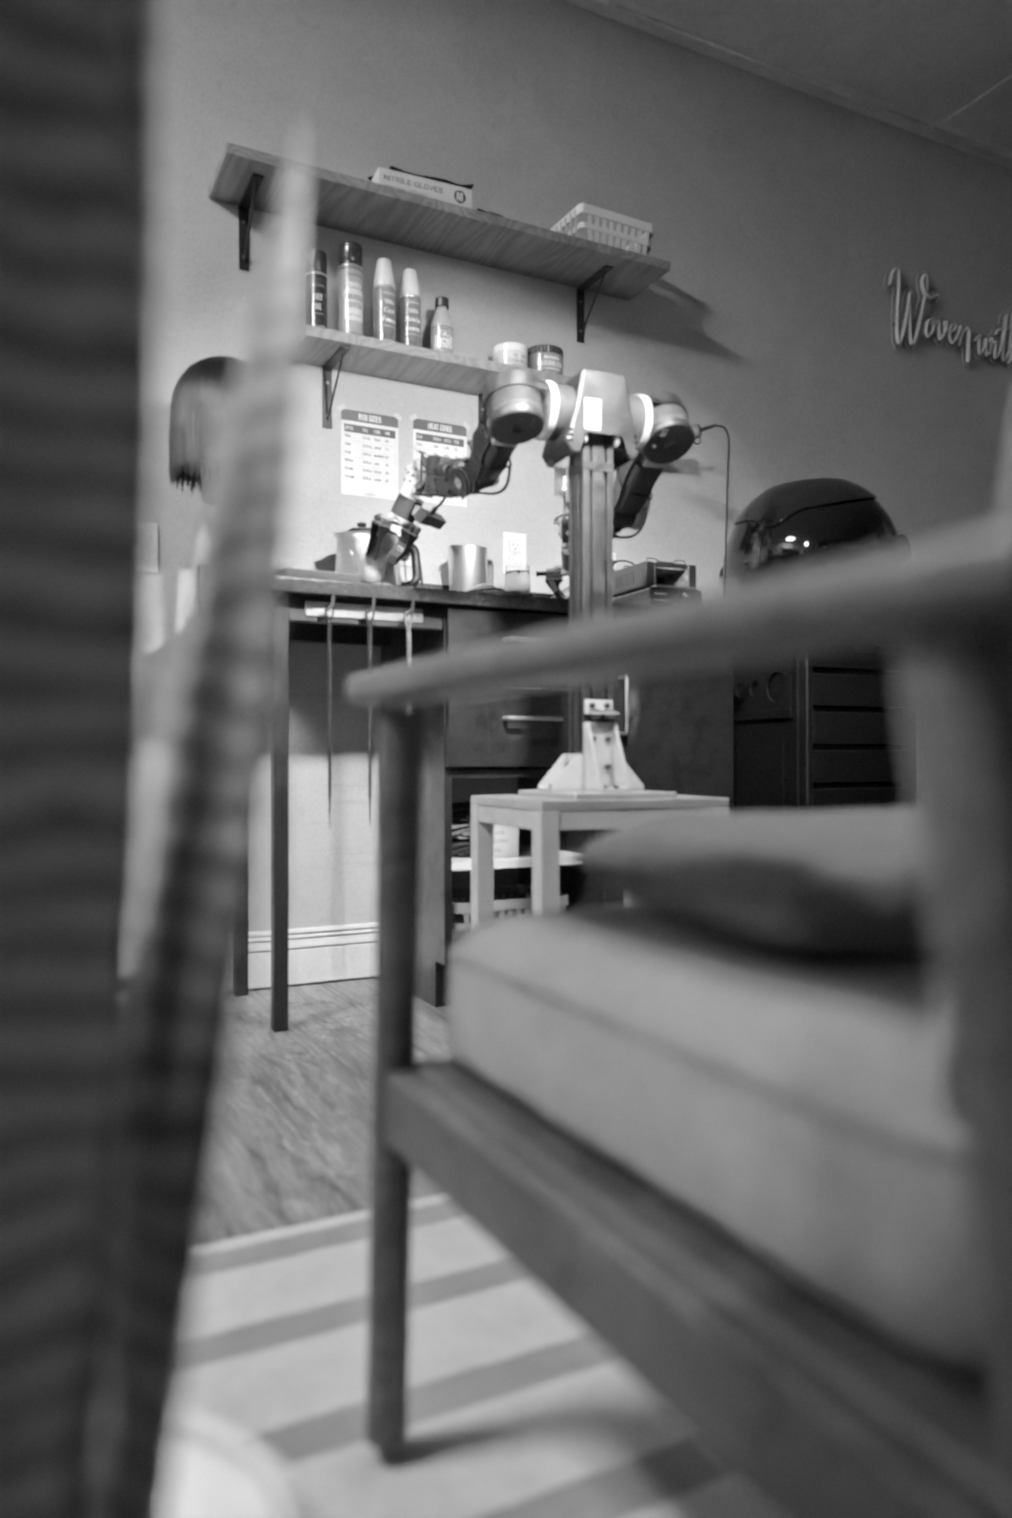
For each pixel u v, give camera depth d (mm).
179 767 357
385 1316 775
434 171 2649
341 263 2425
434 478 2076
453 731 2189
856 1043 450
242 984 2351
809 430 3216
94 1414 318
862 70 3105
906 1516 337
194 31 2383
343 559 2362
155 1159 337
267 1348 942
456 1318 990
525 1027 666
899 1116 403
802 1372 394
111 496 276
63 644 273
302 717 2483
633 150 2924
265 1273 1077
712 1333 425
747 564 2743
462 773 2218
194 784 350
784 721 2731
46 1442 281
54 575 271
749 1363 405
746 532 2759
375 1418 780
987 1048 304
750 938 605
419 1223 1190
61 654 273
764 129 3138
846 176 3288
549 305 2799
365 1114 1568
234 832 338
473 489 2010
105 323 272
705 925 655
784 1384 389
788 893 524
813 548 2635
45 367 266
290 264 381
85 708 277
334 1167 1365
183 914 344
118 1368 338
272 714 2053
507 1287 1046
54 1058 279
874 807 2741
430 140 2644
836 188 3269
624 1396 870
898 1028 452
